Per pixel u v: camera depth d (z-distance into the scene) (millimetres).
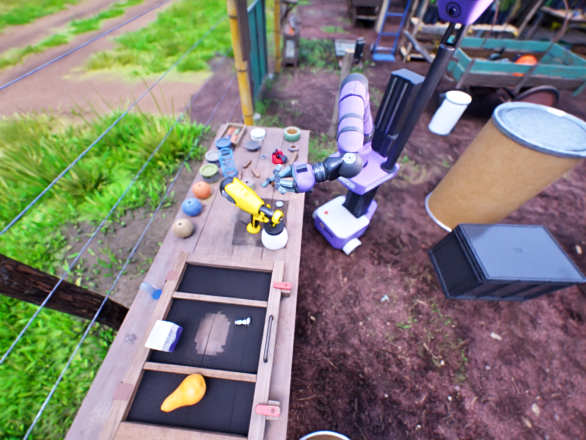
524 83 2616
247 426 599
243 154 1332
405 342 1462
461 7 645
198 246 956
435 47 4318
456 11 664
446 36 765
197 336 724
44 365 1356
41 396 1264
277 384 680
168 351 671
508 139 1388
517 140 1346
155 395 633
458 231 1540
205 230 1006
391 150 1133
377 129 1230
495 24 4005
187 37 5013
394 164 1176
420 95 900
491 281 1352
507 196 1564
